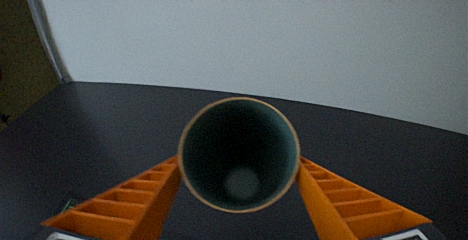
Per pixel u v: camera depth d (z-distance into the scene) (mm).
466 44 325
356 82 491
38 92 1229
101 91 601
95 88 619
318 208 85
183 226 290
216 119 145
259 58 506
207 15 449
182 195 332
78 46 558
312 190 94
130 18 475
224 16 445
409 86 454
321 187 96
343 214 77
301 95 555
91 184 329
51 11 466
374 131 480
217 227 293
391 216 66
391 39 391
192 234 281
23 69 1038
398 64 426
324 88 525
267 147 175
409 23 352
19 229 225
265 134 161
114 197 81
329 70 487
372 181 360
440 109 467
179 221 295
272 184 163
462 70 371
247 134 176
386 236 53
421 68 412
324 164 395
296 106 549
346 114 532
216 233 285
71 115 496
